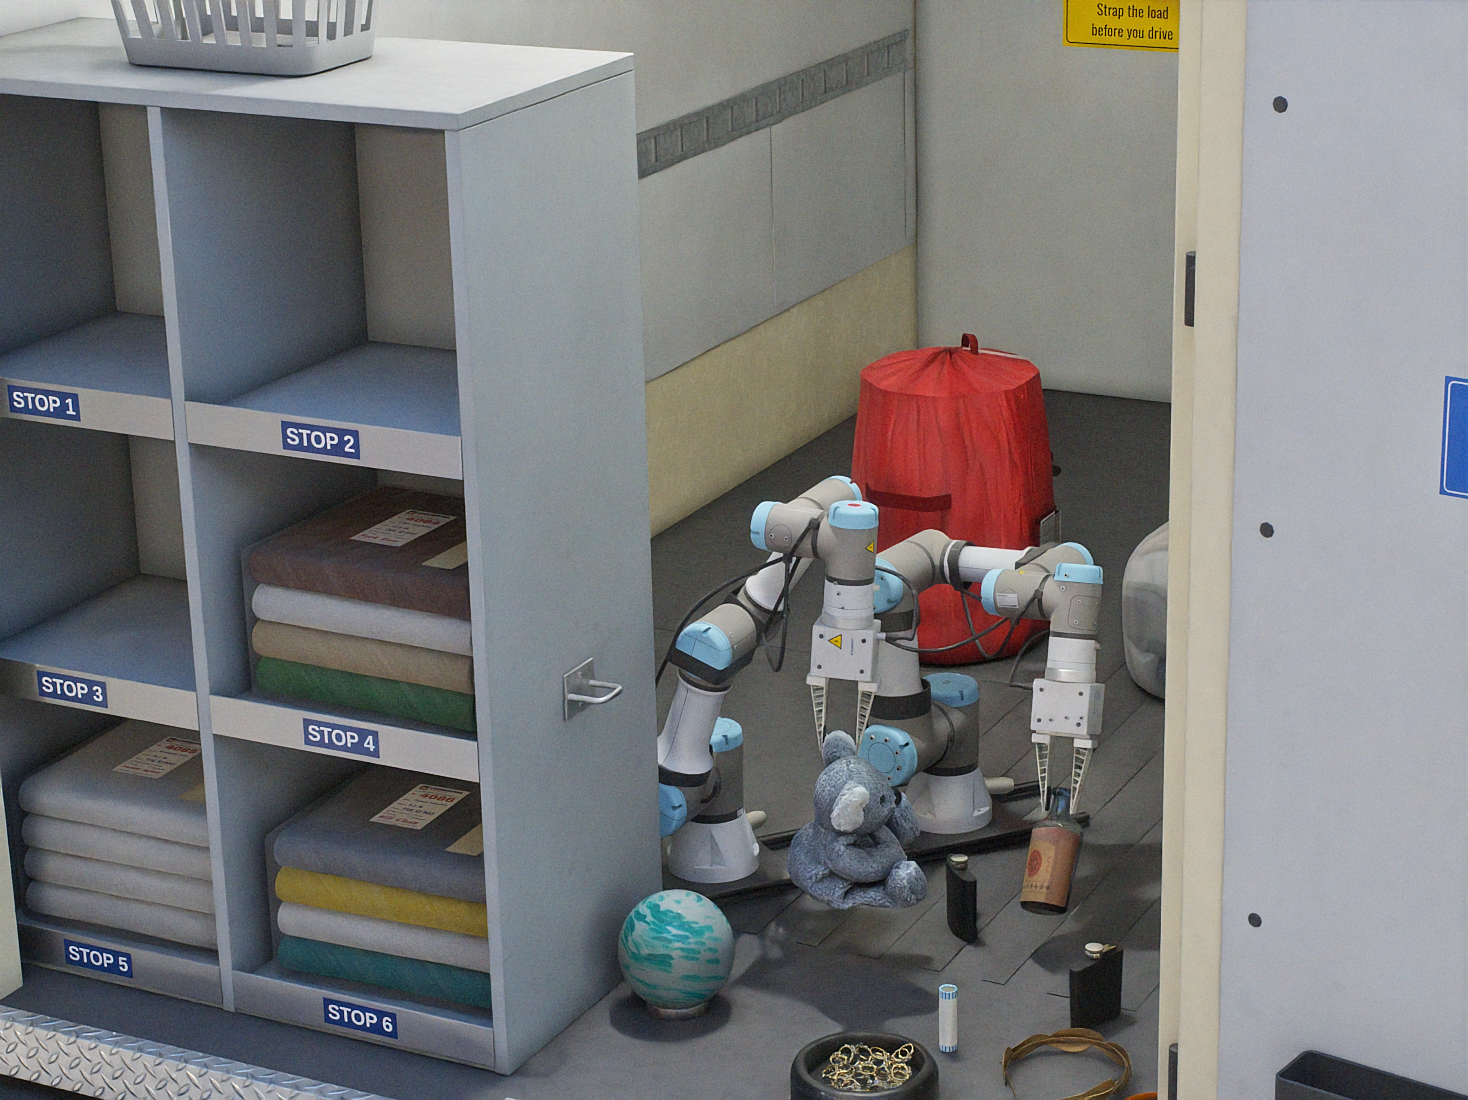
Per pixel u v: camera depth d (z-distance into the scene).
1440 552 2.853
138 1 3.812
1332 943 3.039
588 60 3.825
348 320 4.123
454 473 3.677
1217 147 2.885
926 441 5.100
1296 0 2.792
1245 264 2.895
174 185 3.761
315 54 3.762
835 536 3.991
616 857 4.093
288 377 4.004
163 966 4.129
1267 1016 3.109
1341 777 2.982
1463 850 2.923
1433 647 2.884
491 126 3.595
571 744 3.947
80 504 4.337
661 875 4.214
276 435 3.781
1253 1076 3.139
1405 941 2.988
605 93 3.816
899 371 5.172
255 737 3.939
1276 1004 3.098
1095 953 3.971
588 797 4.004
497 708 3.773
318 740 3.892
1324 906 3.033
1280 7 2.804
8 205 4.127
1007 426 5.115
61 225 4.227
